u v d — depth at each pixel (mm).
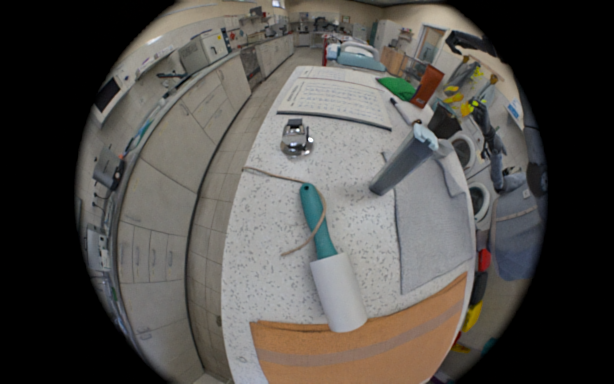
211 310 749
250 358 108
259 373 88
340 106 298
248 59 1248
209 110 984
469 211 207
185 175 887
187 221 923
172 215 739
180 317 496
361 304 120
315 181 234
